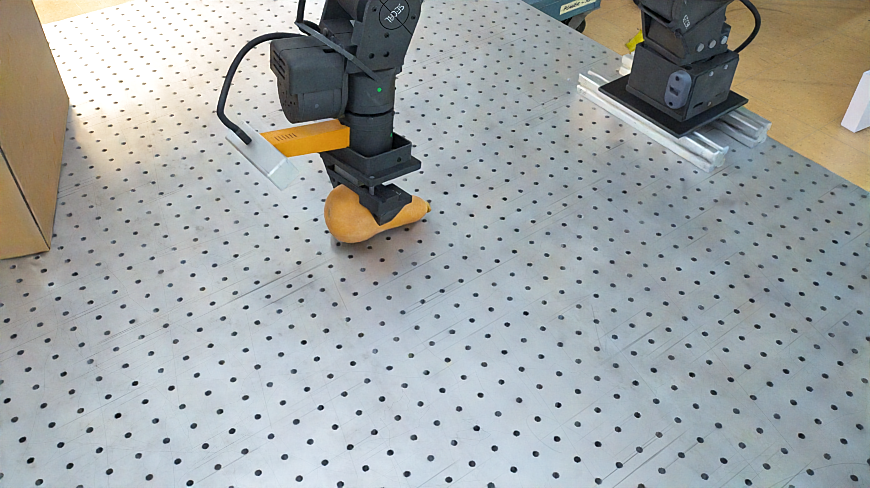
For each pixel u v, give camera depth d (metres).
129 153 0.959
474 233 0.850
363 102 0.728
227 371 0.708
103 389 0.693
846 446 0.654
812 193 0.905
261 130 0.994
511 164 0.943
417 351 0.727
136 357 0.720
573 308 0.768
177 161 0.944
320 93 0.696
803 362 0.720
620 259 0.821
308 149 0.727
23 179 0.777
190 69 1.106
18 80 0.824
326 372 0.708
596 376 0.708
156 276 0.798
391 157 0.760
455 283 0.793
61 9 2.822
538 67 1.115
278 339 0.737
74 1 2.871
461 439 0.657
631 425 0.668
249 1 1.267
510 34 1.188
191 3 1.260
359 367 0.713
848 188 0.912
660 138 0.970
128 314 0.759
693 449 0.651
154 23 1.208
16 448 0.648
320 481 0.627
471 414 0.675
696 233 0.852
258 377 0.704
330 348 0.729
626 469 0.636
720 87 0.955
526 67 1.115
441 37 1.180
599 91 1.010
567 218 0.869
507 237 0.845
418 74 1.099
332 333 0.743
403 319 0.756
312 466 0.637
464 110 1.031
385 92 0.731
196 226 0.856
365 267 0.810
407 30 0.681
